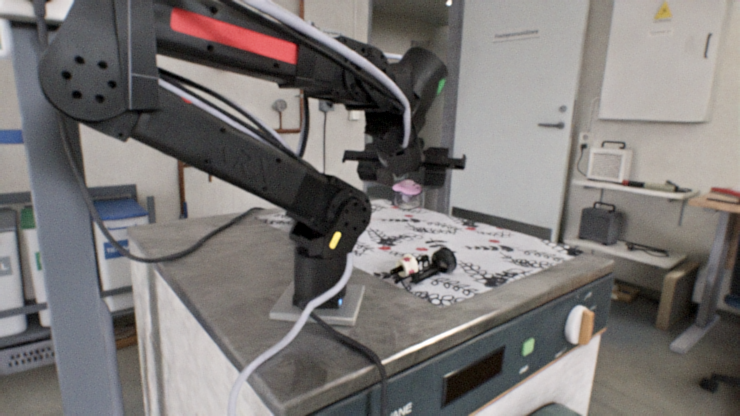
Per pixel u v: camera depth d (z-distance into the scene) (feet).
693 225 7.926
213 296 1.696
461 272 2.023
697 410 5.319
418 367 1.382
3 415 4.892
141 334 2.669
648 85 7.898
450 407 1.532
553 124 9.047
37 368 5.780
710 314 7.262
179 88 1.342
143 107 1.045
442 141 11.826
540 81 9.357
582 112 9.269
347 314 1.516
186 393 1.892
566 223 9.833
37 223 1.779
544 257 2.272
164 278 1.958
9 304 5.180
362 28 8.986
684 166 7.932
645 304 8.340
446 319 1.562
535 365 1.889
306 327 1.476
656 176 8.308
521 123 9.816
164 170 7.123
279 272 1.966
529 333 1.795
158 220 7.217
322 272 1.520
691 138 7.799
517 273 2.030
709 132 7.583
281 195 1.374
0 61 5.611
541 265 2.149
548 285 1.904
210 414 1.621
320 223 1.475
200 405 1.724
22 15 1.523
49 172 1.769
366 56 1.454
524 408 1.964
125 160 6.739
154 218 5.932
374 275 1.957
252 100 7.822
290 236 1.661
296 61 1.318
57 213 1.813
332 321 1.493
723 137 7.437
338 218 1.477
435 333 1.461
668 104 7.687
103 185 6.618
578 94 9.291
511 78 9.870
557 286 1.910
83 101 0.975
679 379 5.949
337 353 1.323
